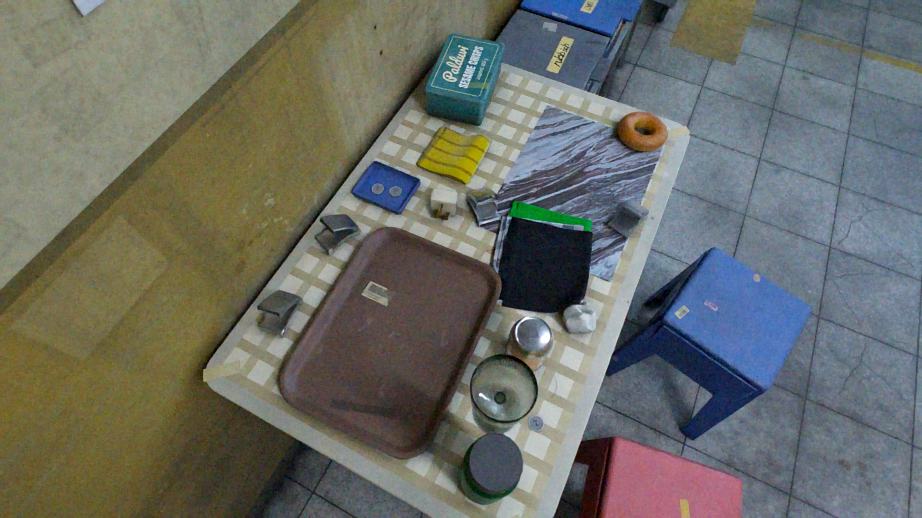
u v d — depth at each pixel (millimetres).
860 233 1800
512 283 881
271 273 918
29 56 425
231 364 823
